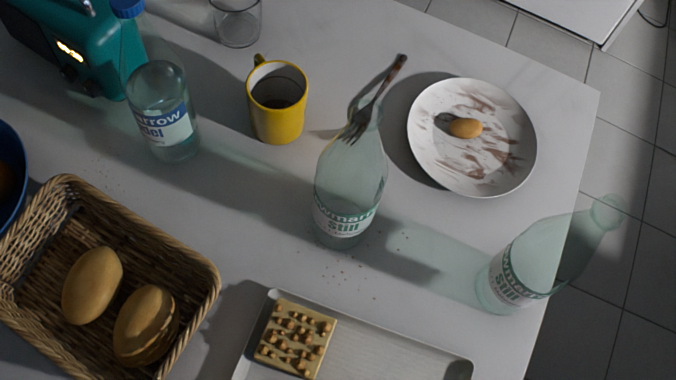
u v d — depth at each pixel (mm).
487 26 1848
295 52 838
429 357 664
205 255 701
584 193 1613
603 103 1756
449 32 876
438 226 739
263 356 626
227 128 777
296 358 628
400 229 733
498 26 1853
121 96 752
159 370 569
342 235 656
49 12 655
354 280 701
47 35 683
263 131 738
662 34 1921
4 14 717
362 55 844
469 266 719
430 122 795
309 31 856
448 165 771
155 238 657
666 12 1975
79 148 749
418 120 787
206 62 820
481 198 760
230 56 827
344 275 703
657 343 1433
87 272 624
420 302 695
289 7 874
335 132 786
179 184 737
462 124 777
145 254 690
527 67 860
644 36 1905
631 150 1689
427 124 792
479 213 750
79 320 608
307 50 841
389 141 786
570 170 789
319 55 838
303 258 708
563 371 1390
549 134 811
